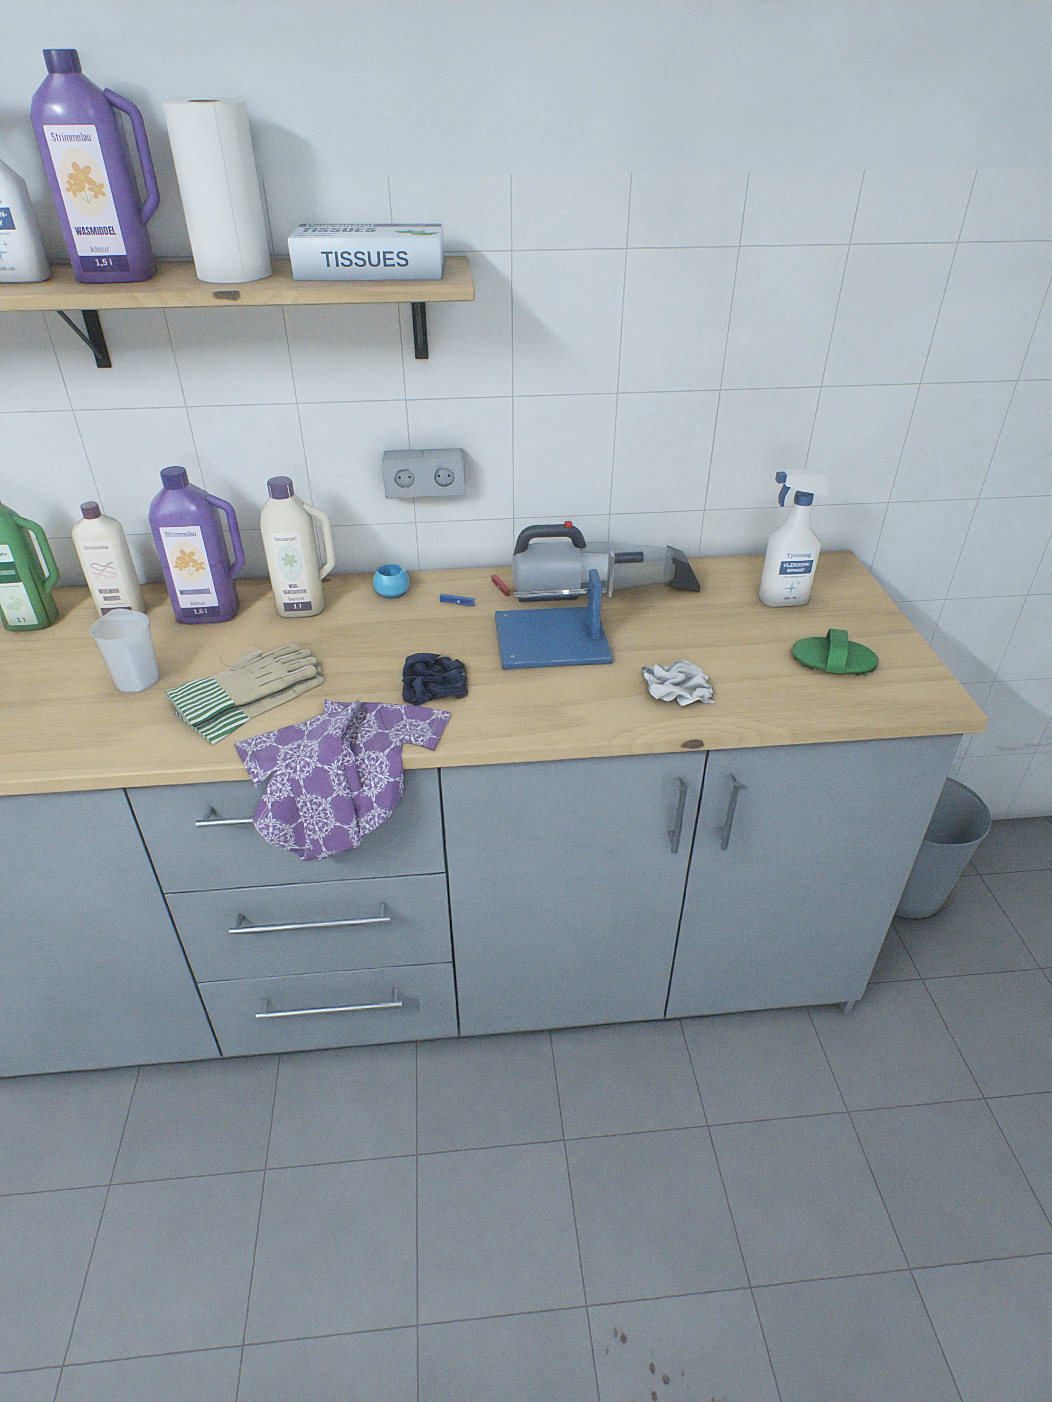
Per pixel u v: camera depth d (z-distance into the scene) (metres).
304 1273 1.655
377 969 1.779
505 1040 2.030
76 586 1.857
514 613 1.739
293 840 1.451
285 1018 1.846
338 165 1.454
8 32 1.312
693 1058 1.996
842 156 1.518
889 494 1.916
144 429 1.677
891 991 2.134
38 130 1.265
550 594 1.626
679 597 1.815
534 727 1.485
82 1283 1.641
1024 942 2.247
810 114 1.477
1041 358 1.767
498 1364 1.544
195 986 1.756
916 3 1.400
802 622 1.742
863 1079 1.958
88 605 1.785
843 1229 1.717
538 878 1.664
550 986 1.871
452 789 1.507
